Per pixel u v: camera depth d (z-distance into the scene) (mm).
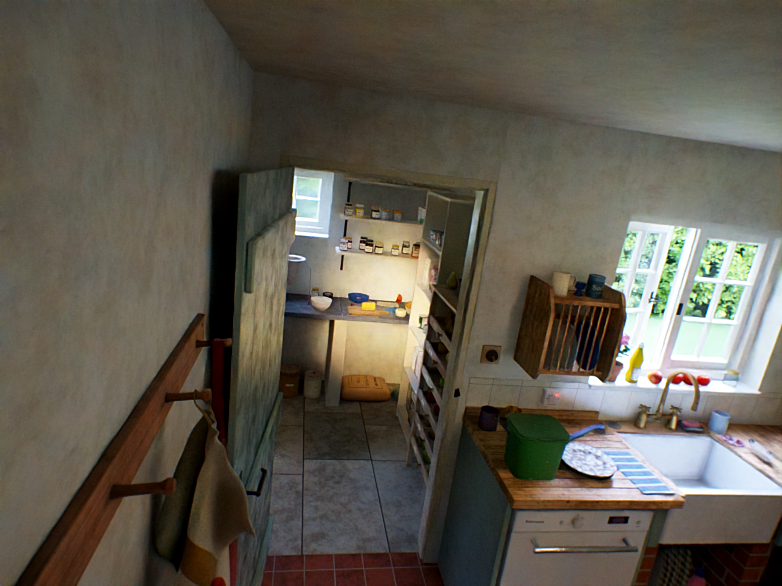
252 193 1226
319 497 3055
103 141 545
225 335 1644
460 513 2386
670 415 2573
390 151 2025
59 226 461
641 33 818
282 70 1744
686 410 2645
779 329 2600
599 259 2318
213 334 1394
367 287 4418
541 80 1313
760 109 1339
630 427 2542
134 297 688
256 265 1260
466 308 2301
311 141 1965
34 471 452
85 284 527
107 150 558
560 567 2020
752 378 2728
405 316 4091
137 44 628
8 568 423
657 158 2222
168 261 852
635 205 2270
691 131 1953
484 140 2075
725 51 861
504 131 2078
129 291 666
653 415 2552
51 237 448
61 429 498
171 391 871
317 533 2769
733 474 2427
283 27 1102
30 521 453
